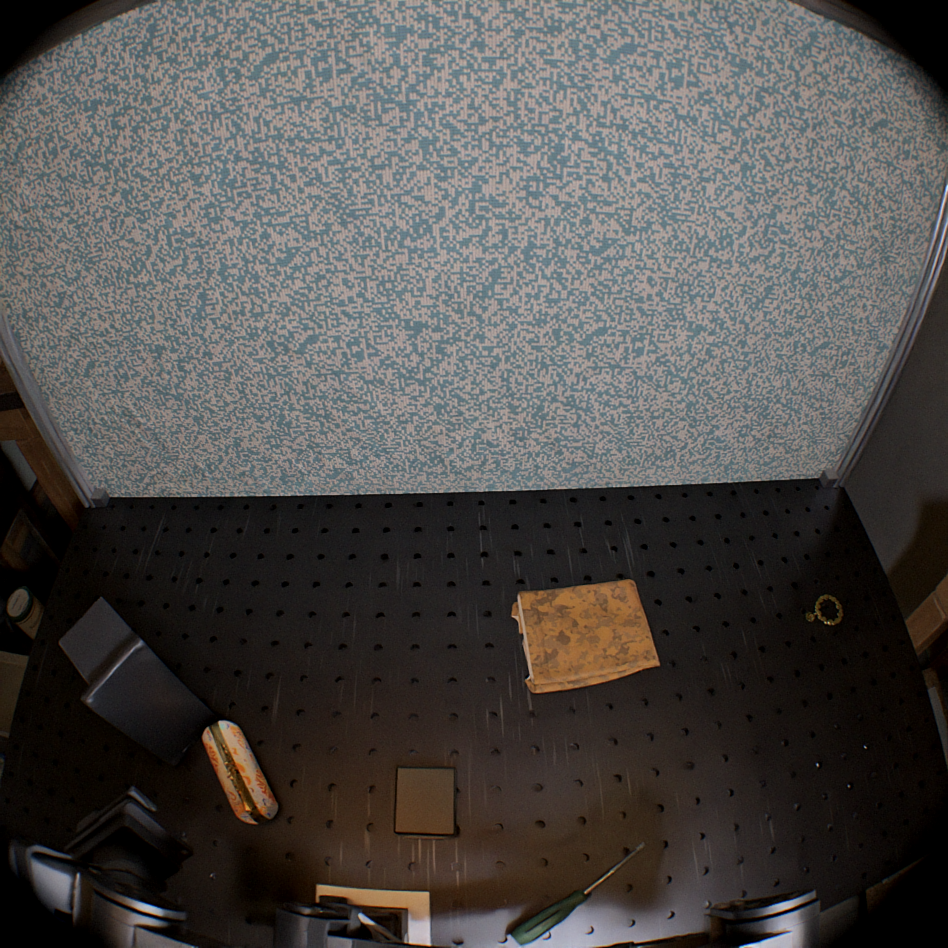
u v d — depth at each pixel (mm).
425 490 944
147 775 580
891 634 695
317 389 785
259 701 681
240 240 610
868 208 552
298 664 725
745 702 658
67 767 560
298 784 610
